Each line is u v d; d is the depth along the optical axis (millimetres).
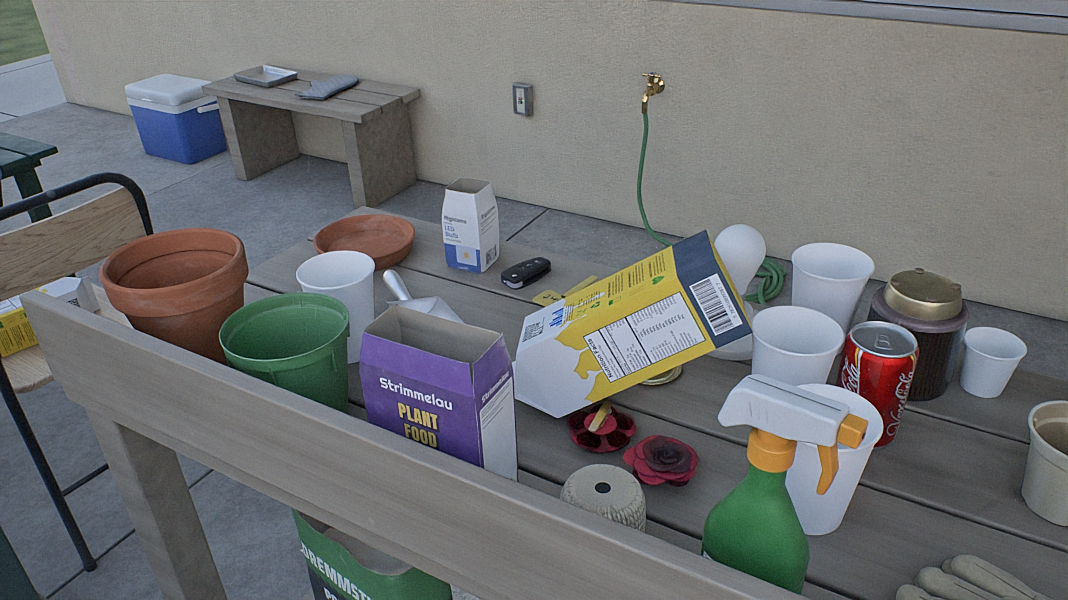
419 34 3271
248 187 3628
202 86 3495
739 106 2740
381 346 686
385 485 695
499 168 3391
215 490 2012
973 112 2389
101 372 880
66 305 876
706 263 770
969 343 901
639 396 906
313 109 3217
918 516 745
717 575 548
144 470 1010
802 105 2632
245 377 755
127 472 1007
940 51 2357
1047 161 2352
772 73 2632
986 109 2368
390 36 3350
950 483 779
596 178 3170
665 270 808
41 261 1532
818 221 2793
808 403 537
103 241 1626
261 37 3732
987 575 655
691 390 912
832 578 689
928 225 2611
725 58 2686
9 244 1480
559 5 2898
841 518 728
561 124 3133
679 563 557
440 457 655
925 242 2642
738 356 956
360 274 984
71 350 892
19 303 1744
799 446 675
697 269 774
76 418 2269
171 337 903
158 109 3782
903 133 2516
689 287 782
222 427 797
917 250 2667
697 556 562
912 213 2618
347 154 3269
